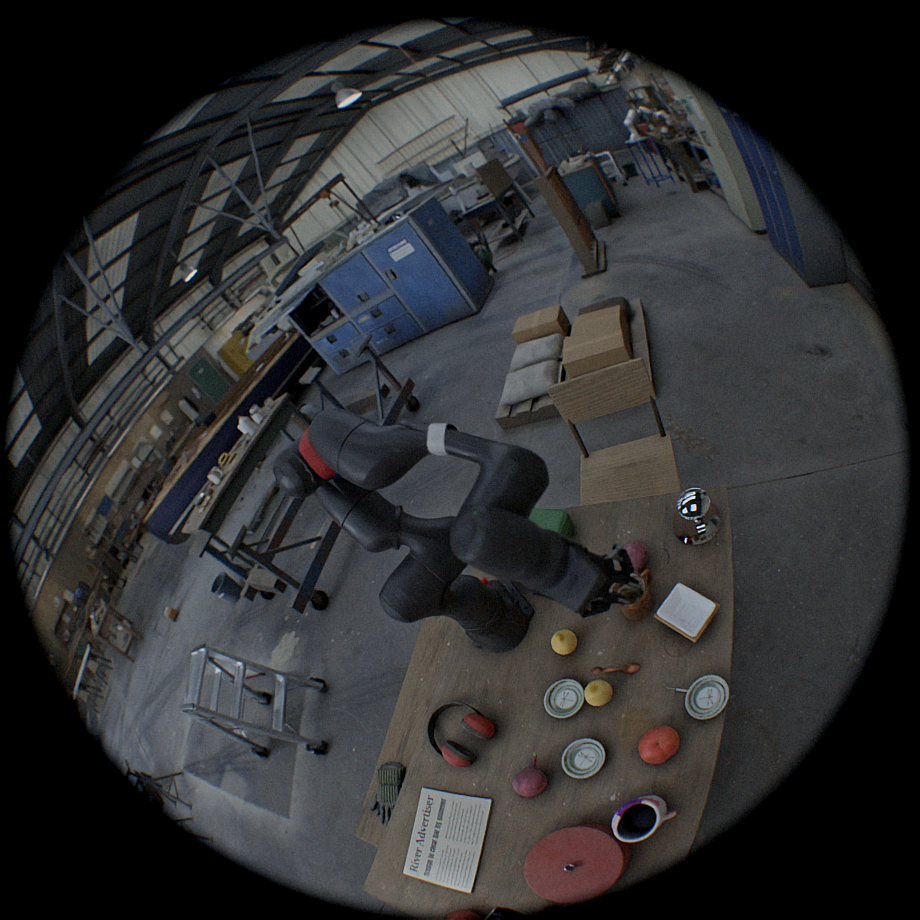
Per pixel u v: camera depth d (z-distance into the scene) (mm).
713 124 1978
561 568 534
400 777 1104
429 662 1429
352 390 5395
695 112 2130
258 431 3682
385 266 4463
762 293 2226
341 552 3057
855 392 1346
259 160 8437
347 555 2988
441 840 661
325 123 9420
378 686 2022
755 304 2210
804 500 1323
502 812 670
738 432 1771
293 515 3506
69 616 7229
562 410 1553
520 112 8886
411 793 806
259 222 13455
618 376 1380
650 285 3117
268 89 4147
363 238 4329
